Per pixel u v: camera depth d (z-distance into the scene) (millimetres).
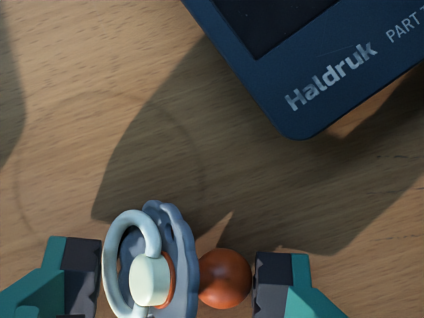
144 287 266
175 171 284
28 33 275
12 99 280
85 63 277
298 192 284
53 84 279
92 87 279
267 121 279
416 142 279
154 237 267
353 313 293
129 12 273
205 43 274
